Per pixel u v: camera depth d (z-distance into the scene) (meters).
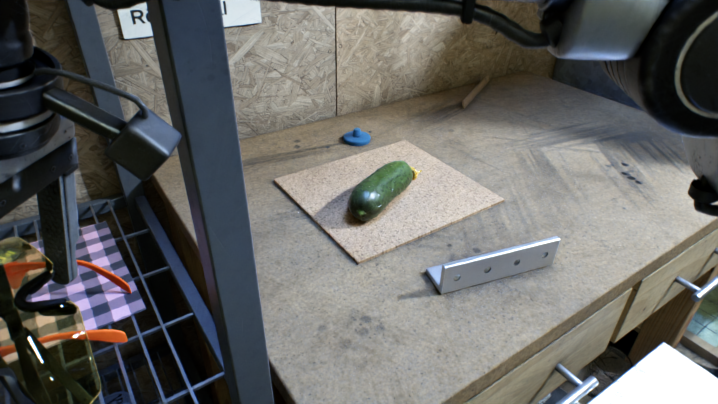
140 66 0.712
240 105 0.833
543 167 0.797
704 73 0.166
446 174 0.760
